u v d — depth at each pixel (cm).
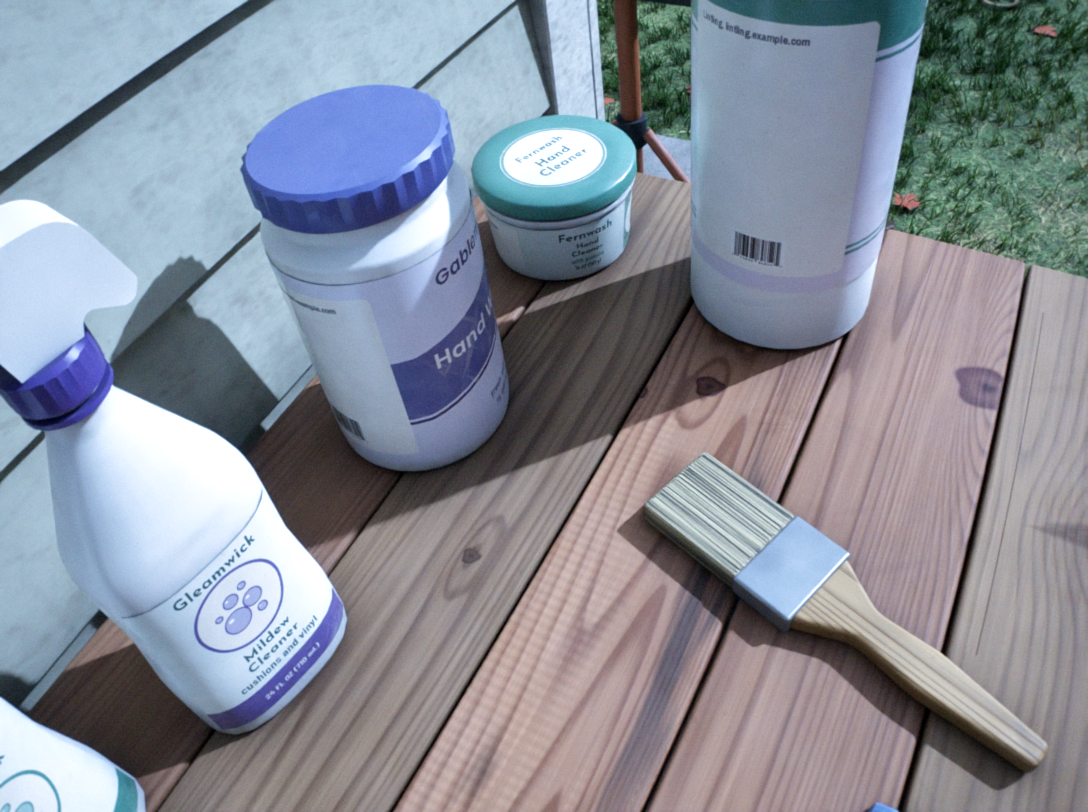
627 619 42.1
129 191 41.0
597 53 80.2
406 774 38.1
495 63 67.5
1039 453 45.6
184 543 31.3
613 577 43.7
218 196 45.8
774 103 40.6
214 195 45.6
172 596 31.9
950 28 254.3
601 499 47.0
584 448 49.5
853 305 51.2
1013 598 40.1
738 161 44.2
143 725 40.7
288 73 48.1
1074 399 47.7
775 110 40.8
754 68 39.9
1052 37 245.7
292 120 40.4
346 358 42.5
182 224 44.2
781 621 40.0
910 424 48.0
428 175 37.5
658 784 36.8
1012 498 43.9
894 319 53.6
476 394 47.1
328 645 41.3
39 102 34.7
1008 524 42.9
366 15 52.3
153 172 41.9
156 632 32.5
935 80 225.0
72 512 28.9
